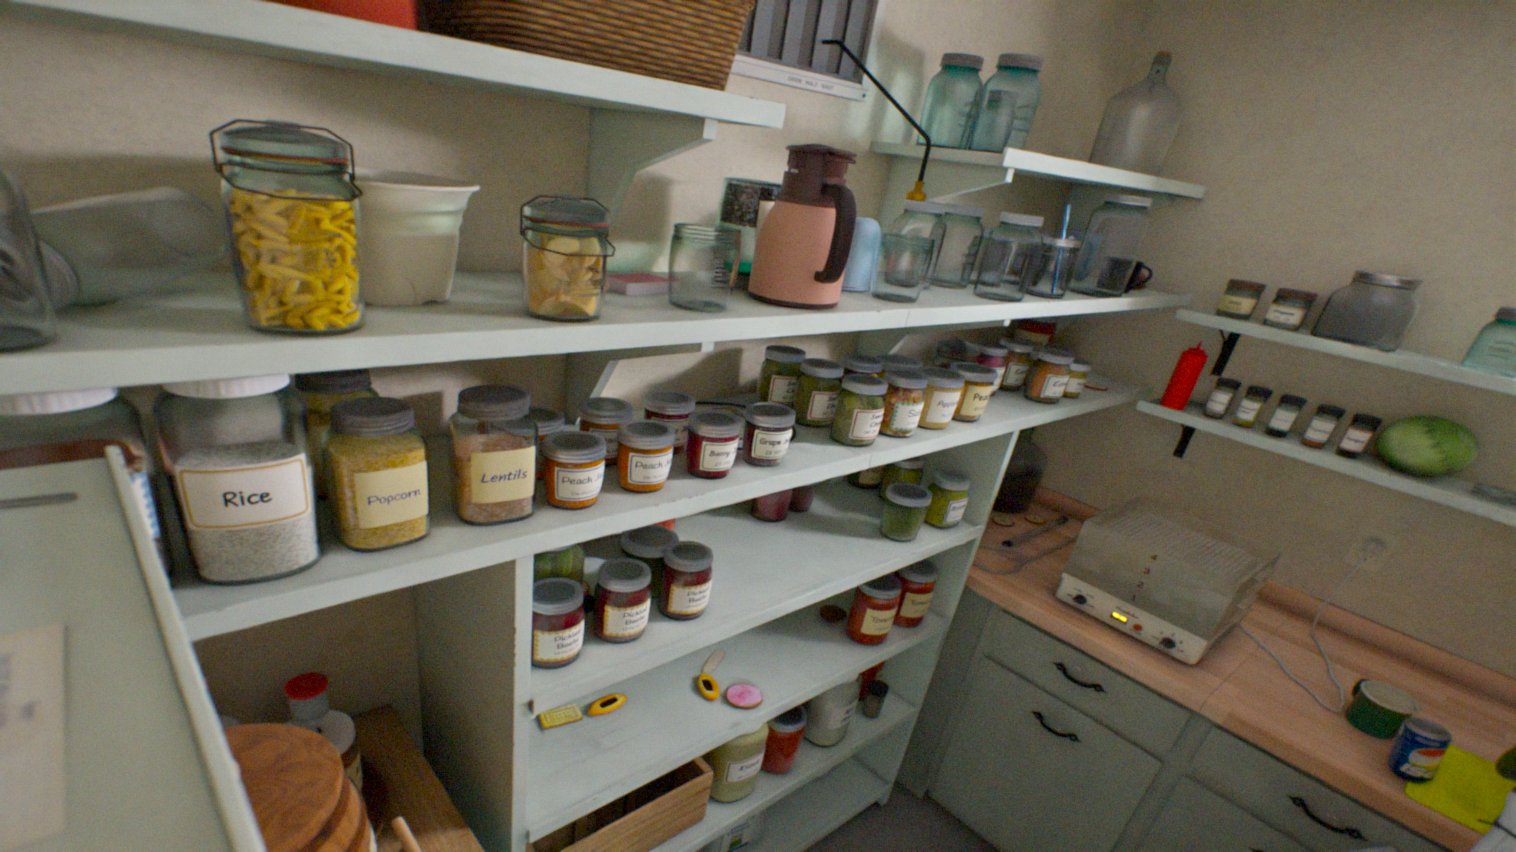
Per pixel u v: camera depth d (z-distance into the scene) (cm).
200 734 31.9
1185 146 178.8
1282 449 160.5
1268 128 166.4
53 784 29.7
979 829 196.1
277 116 81.7
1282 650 163.8
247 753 61.6
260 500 68.1
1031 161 126.5
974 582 177.4
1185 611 150.7
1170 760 154.6
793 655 158.0
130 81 73.2
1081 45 168.0
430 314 78.1
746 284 116.3
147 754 31.6
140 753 31.6
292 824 56.1
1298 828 138.1
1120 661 154.8
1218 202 176.3
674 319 90.2
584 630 114.4
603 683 105.1
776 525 154.9
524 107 97.7
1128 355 198.3
